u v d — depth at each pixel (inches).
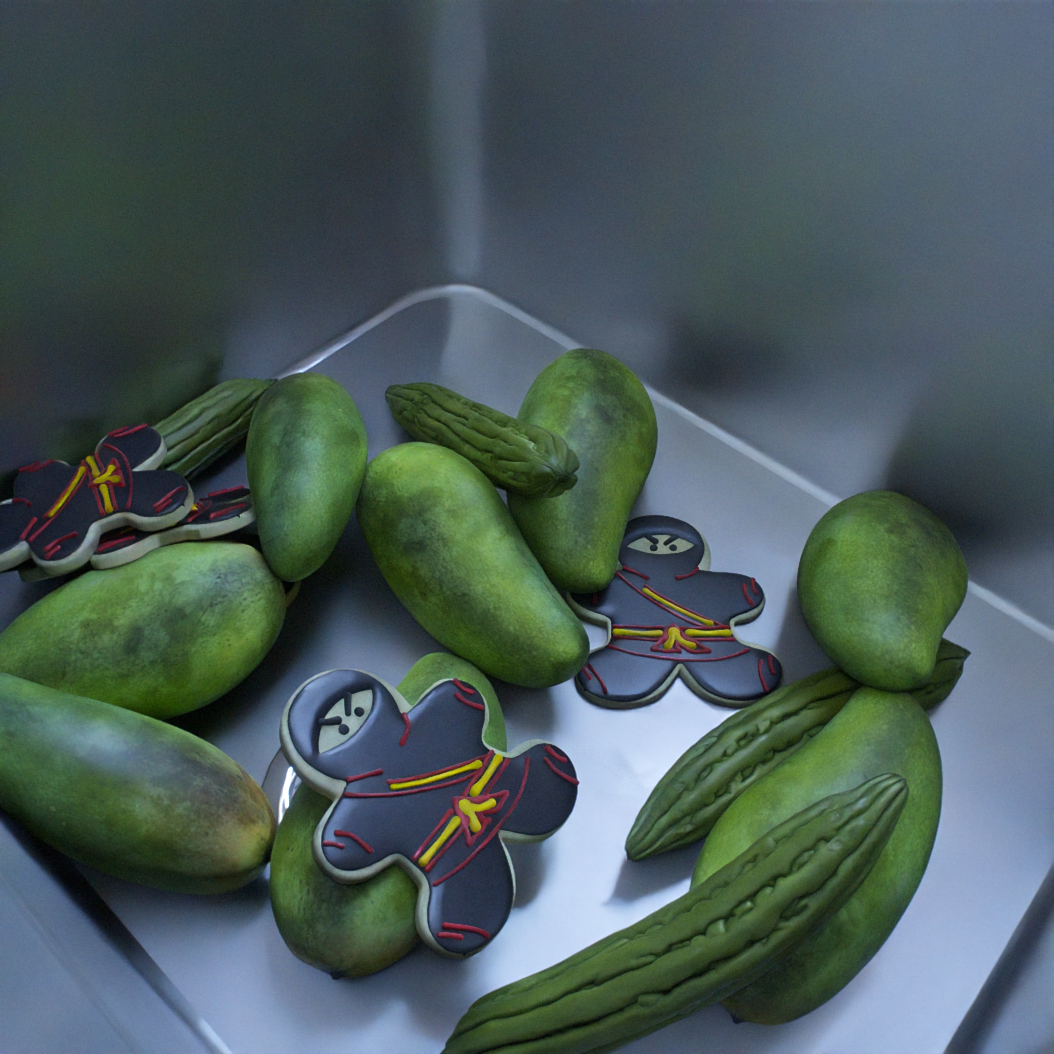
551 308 24.12
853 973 13.85
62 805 13.74
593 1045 12.96
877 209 16.89
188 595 16.35
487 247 24.38
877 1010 14.80
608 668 18.16
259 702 17.93
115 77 16.56
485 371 23.58
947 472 18.89
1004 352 16.73
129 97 16.94
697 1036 14.55
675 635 18.53
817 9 15.64
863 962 13.89
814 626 16.50
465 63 21.20
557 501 18.76
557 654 16.55
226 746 17.37
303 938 13.59
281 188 20.48
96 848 13.91
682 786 15.51
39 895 11.50
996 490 18.36
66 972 8.98
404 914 13.82
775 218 18.40
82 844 13.91
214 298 20.65
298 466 17.05
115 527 17.50
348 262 23.06
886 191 16.59
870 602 15.83
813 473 21.28
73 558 16.61
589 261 22.35
